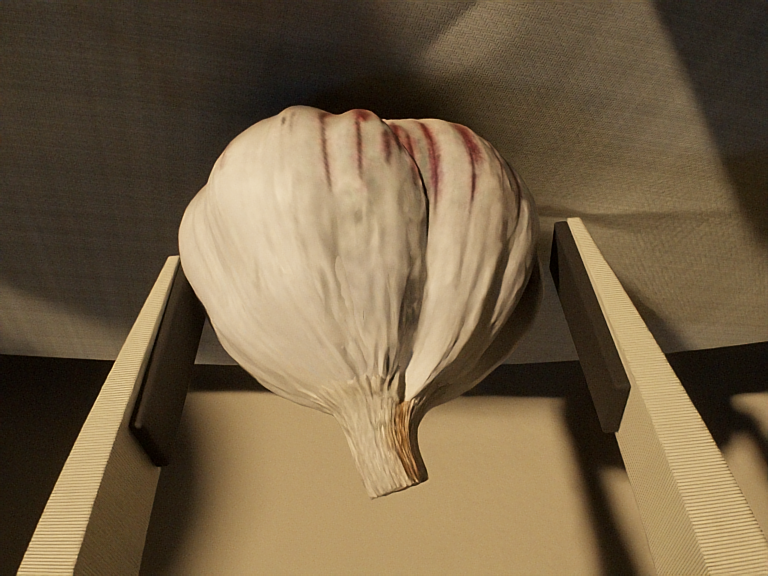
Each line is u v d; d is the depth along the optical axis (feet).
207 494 0.731
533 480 0.839
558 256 0.313
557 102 0.338
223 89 0.318
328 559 0.729
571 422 0.897
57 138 0.342
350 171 0.252
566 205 0.422
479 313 0.272
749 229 0.460
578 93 0.333
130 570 0.241
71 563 0.203
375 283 0.253
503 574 0.770
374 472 0.282
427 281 0.265
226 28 0.286
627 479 0.874
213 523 0.718
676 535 0.205
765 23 0.293
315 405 0.313
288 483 0.760
